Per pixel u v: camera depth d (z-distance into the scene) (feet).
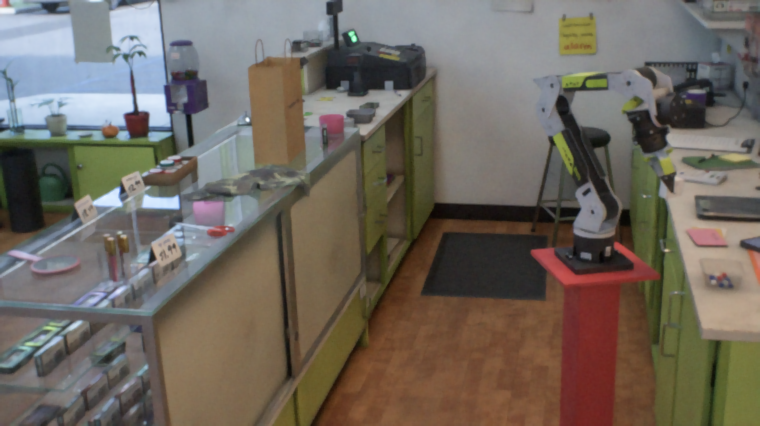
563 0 16.058
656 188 11.052
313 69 14.742
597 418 7.084
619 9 15.896
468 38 16.638
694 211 8.329
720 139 10.949
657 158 6.123
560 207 15.578
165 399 6.350
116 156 18.279
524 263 15.227
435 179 17.624
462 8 16.493
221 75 17.938
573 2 16.031
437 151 17.440
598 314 6.801
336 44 14.825
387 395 11.145
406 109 14.889
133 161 18.228
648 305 11.536
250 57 17.687
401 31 16.872
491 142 17.149
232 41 17.667
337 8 14.630
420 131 15.809
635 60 16.104
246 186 8.888
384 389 11.292
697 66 15.683
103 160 18.374
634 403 10.764
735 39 11.768
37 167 19.678
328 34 16.025
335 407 10.903
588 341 6.856
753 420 6.074
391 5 16.762
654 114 6.015
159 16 18.014
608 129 16.587
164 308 6.283
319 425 10.517
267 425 8.498
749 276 6.777
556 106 6.701
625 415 10.509
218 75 17.952
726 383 6.036
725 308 6.236
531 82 16.632
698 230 7.747
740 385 6.018
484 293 14.064
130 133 18.243
